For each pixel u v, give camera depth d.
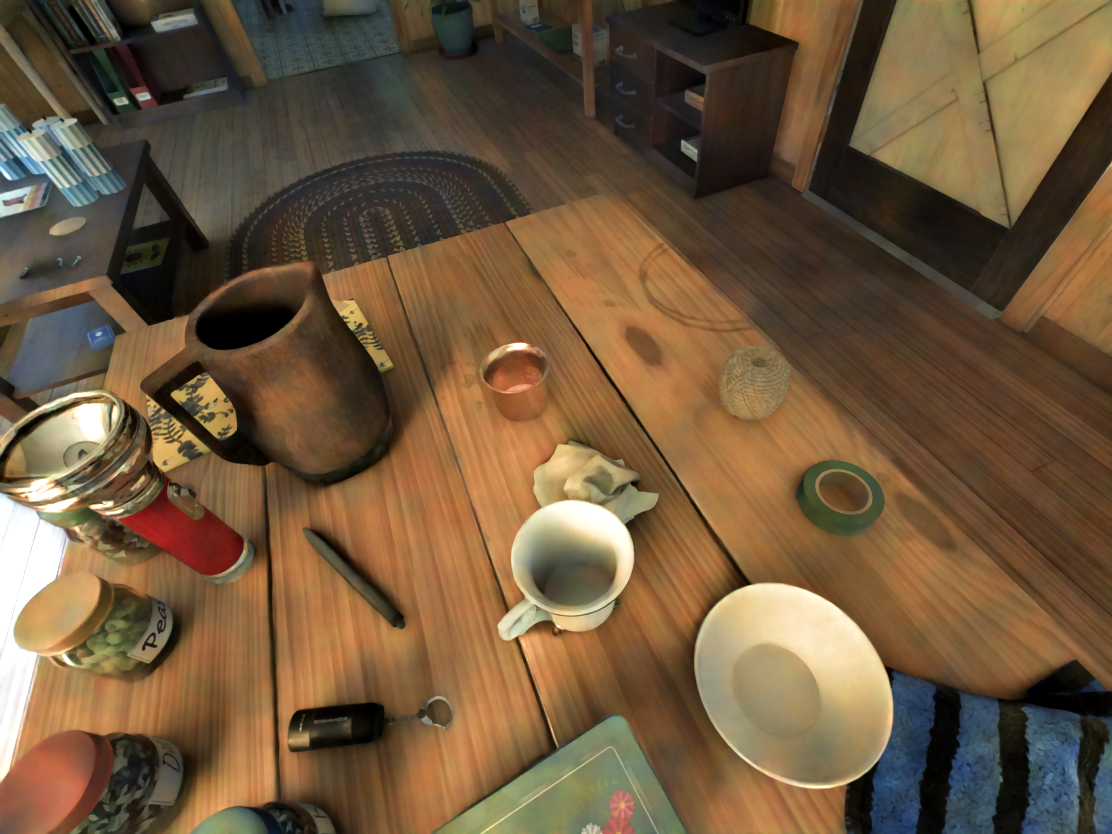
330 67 3.759
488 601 0.422
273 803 0.317
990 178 1.508
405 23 3.676
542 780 0.302
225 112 3.346
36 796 0.287
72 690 0.404
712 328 0.607
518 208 2.262
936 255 1.736
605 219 0.777
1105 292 1.346
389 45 4.001
